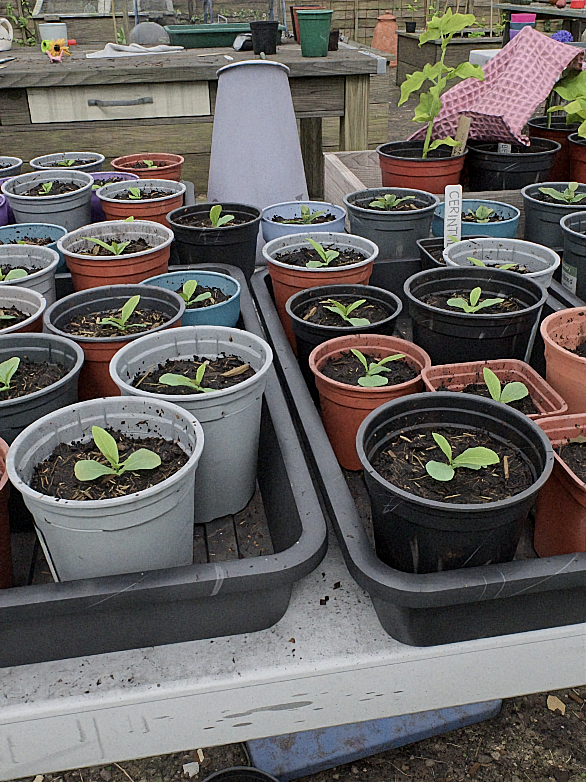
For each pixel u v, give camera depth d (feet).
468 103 2.978
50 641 1.158
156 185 2.725
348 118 7.147
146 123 6.879
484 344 1.561
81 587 1.076
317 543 1.151
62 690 1.144
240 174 2.632
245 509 1.510
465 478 1.201
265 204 2.666
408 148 2.878
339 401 1.514
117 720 1.155
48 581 1.341
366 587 1.098
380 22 28.192
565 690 4.073
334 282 1.926
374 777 3.660
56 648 1.170
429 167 2.620
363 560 1.115
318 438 1.405
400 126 18.182
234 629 1.217
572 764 3.693
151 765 3.729
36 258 2.007
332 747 3.700
